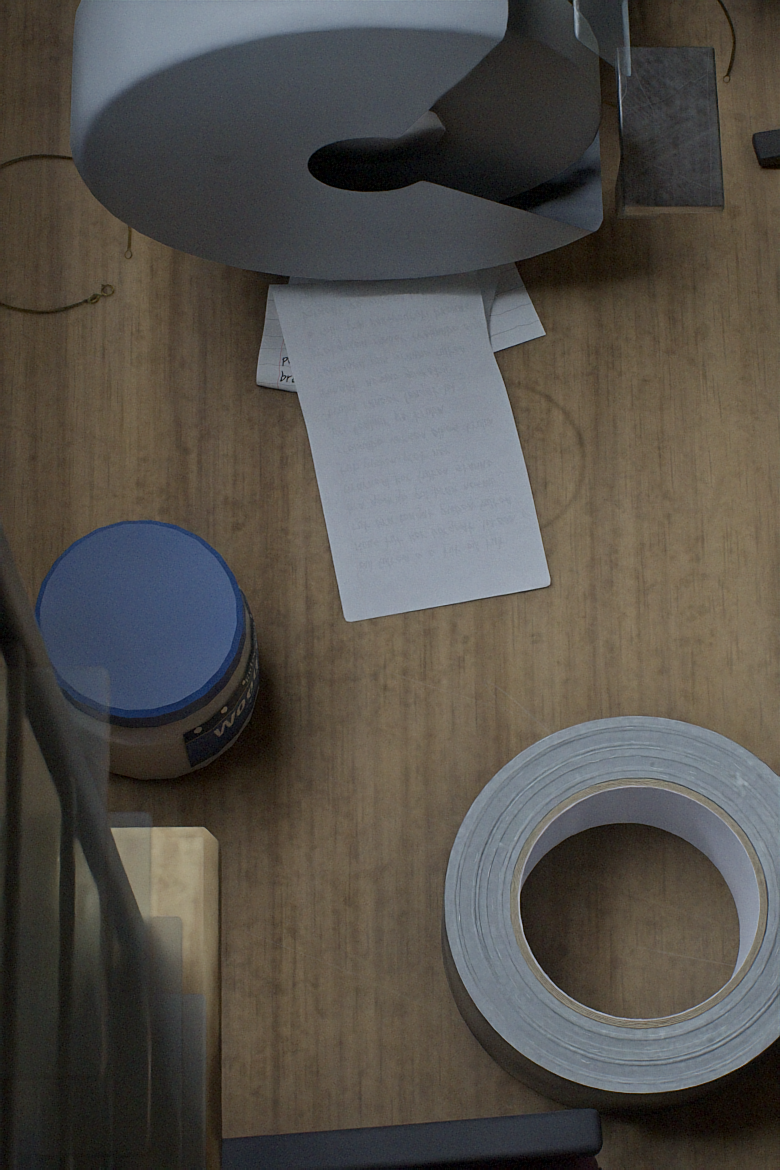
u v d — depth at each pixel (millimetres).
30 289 1062
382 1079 974
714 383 1052
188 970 612
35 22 1097
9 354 1054
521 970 934
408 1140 892
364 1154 891
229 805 1003
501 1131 893
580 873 996
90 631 944
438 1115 970
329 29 855
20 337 1056
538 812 951
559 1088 945
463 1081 974
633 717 961
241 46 864
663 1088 923
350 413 1043
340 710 1014
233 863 997
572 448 1044
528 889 994
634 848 999
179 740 962
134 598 947
